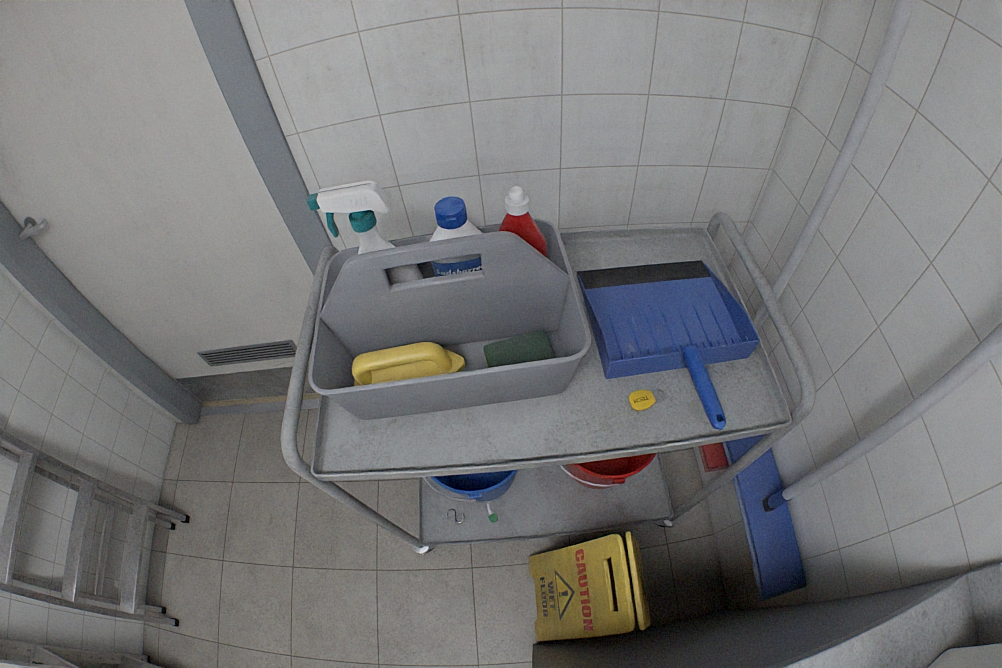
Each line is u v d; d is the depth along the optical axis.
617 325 0.669
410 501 1.328
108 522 0.978
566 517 1.112
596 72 0.592
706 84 0.601
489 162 0.731
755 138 0.687
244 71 0.508
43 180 0.610
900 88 0.367
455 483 1.182
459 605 1.142
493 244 0.505
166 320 1.111
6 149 0.501
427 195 0.781
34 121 0.489
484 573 1.193
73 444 0.953
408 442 0.588
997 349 0.260
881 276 0.502
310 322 0.617
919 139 0.366
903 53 0.336
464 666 1.039
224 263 0.962
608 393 0.611
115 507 1.023
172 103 0.589
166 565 1.190
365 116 0.627
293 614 1.123
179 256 0.914
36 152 0.547
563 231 0.884
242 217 0.856
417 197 0.782
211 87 0.588
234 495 1.348
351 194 0.472
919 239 0.412
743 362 0.621
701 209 0.843
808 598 0.685
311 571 1.204
